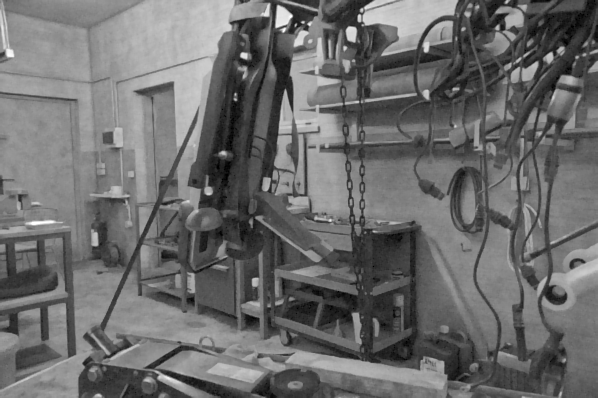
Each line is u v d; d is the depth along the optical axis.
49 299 2.593
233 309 3.440
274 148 1.416
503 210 2.499
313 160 3.439
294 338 3.272
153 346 1.319
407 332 2.854
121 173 5.594
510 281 2.498
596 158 2.189
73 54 5.876
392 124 2.944
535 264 2.405
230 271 3.438
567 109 0.841
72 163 6.062
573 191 2.263
